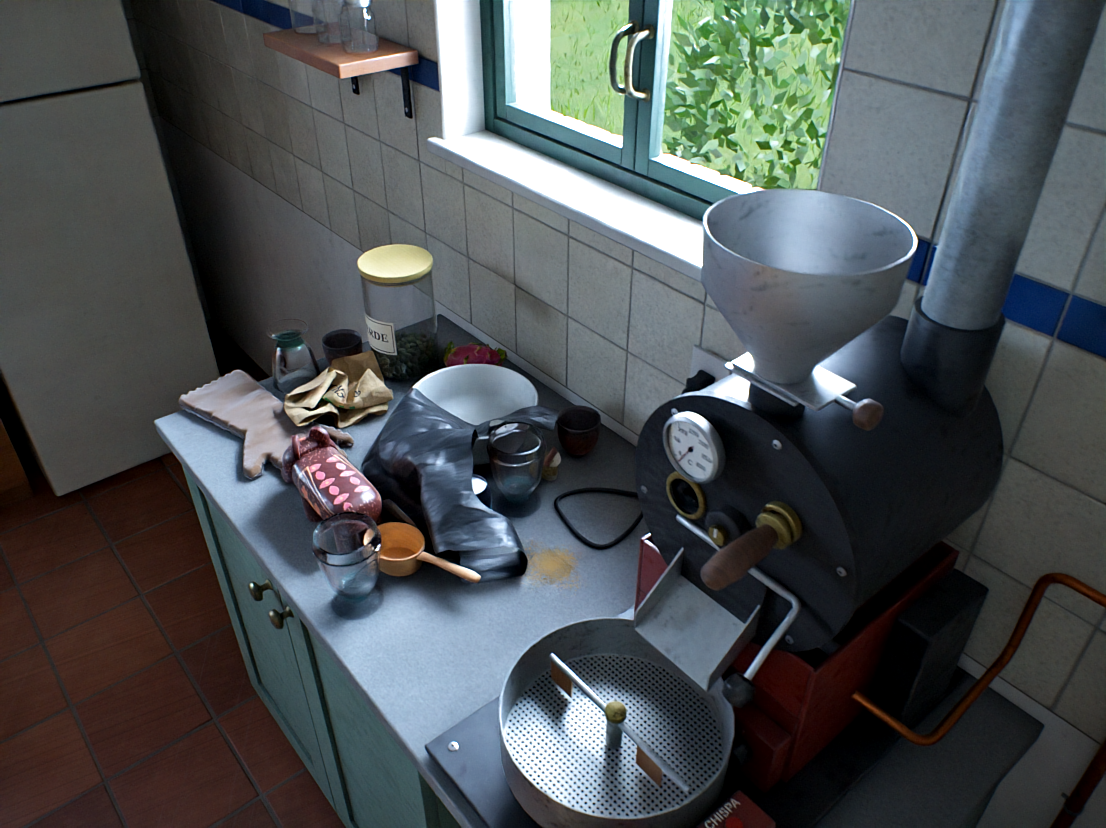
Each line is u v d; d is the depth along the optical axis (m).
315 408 1.578
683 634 0.939
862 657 0.951
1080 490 0.929
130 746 2.013
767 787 0.968
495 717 1.054
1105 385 0.868
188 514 2.649
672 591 0.969
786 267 0.813
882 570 0.825
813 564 0.813
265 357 3.029
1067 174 0.822
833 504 0.765
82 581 2.426
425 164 1.721
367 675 1.130
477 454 1.397
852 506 0.781
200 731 2.046
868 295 0.670
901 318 0.954
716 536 0.868
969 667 1.135
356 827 1.671
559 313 1.554
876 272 0.658
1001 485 1.000
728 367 0.808
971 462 0.883
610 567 1.285
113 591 2.396
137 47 2.801
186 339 2.676
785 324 0.685
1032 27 0.676
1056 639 1.020
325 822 1.868
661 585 0.957
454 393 1.552
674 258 1.239
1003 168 0.735
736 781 0.987
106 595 2.385
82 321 2.452
